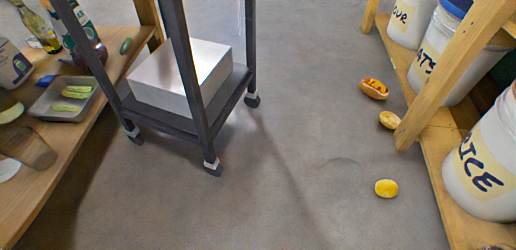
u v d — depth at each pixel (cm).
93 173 88.1
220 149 97.2
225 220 80.1
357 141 101.3
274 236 77.4
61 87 84.2
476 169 62.0
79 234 74.0
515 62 107.5
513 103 52.3
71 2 87.2
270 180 89.7
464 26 61.7
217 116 78.7
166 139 99.3
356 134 103.5
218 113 79.4
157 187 86.2
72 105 78.7
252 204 84.0
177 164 92.4
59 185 84.2
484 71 82.1
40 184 61.6
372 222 80.4
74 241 72.5
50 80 86.3
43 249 70.7
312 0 180.8
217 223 79.4
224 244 75.3
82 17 91.9
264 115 108.5
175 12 42.4
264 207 83.4
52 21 84.7
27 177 62.7
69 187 84.0
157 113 78.8
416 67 98.4
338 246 75.6
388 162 95.3
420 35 115.3
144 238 74.8
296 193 86.9
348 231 78.6
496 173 56.9
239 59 132.2
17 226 54.7
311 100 114.9
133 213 79.7
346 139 101.8
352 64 132.9
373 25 150.8
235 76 90.5
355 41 147.5
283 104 112.8
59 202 80.2
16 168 64.2
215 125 78.6
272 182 89.3
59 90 83.4
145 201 82.7
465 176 66.0
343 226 79.7
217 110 80.2
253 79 97.6
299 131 103.7
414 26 113.5
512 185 54.9
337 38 148.5
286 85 120.5
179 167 91.7
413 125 86.7
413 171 92.8
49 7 108.2
